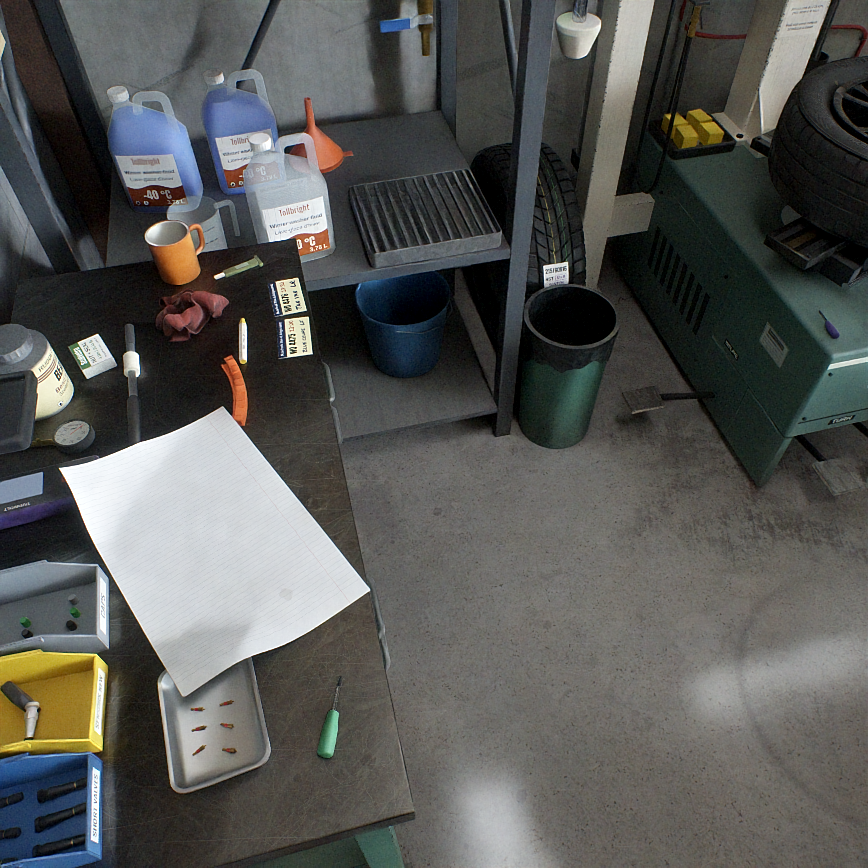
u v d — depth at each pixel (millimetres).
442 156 2025
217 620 980
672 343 2505
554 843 1611
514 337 2002
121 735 889
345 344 2401
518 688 1828
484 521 2136
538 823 1636
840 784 1684
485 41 2215
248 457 1154
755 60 2227
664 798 1668
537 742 1746
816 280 1921
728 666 1861
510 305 1907
